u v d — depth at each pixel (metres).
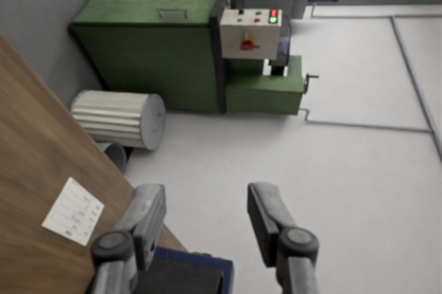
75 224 0.352
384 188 1.308
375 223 1.214
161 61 1.364
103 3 1.342
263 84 1.419
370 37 2.020
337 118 1.594
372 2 2.246
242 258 1.182
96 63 1.467
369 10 2.234
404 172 1.347
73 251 0.355
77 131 0.339
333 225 1.227
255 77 1.458
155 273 0.426
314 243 0.073
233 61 1.433
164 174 1.481
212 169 1.470
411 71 1.734
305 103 1.690
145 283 0.402
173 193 1.406
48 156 0.297
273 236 0.080
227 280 0.581
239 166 1.464
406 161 1.382
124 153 1.465
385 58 1.865
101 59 1.433
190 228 1.286
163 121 1.602
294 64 1.551
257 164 1.460
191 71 1.383
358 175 1.362
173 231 1.285
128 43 1.304
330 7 2.323
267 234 0.081
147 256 0.084
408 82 1.709
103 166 0.405
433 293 1.041
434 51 1.855
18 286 0.277
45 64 1.221
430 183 1.301
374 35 2.030
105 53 1.390
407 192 1.285
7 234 0.258
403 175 1.338
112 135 1.393
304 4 1.860
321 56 1.947
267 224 0.084
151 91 1.580
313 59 1.935
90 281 0.401
